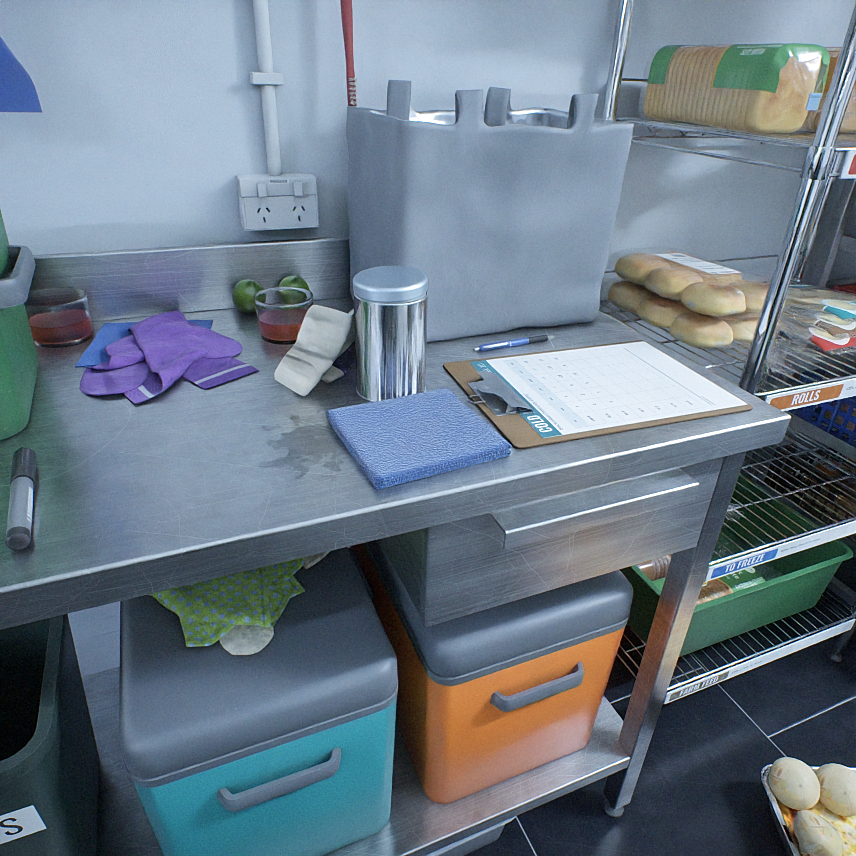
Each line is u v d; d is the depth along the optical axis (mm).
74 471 611
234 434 681
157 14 835
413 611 911
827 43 1266
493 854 1164
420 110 1023
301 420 712
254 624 842
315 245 1023
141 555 512
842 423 1548
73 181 887
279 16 889
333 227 1058
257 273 1008
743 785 1294
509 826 1208
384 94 990
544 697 940
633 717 1092
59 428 679
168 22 844
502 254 886
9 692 996
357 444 650
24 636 967
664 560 1498
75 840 828
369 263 948
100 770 1070
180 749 727
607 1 1057
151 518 553
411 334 715
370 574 1123
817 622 1689
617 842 1190
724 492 840
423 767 1025
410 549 739
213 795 790
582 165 873
